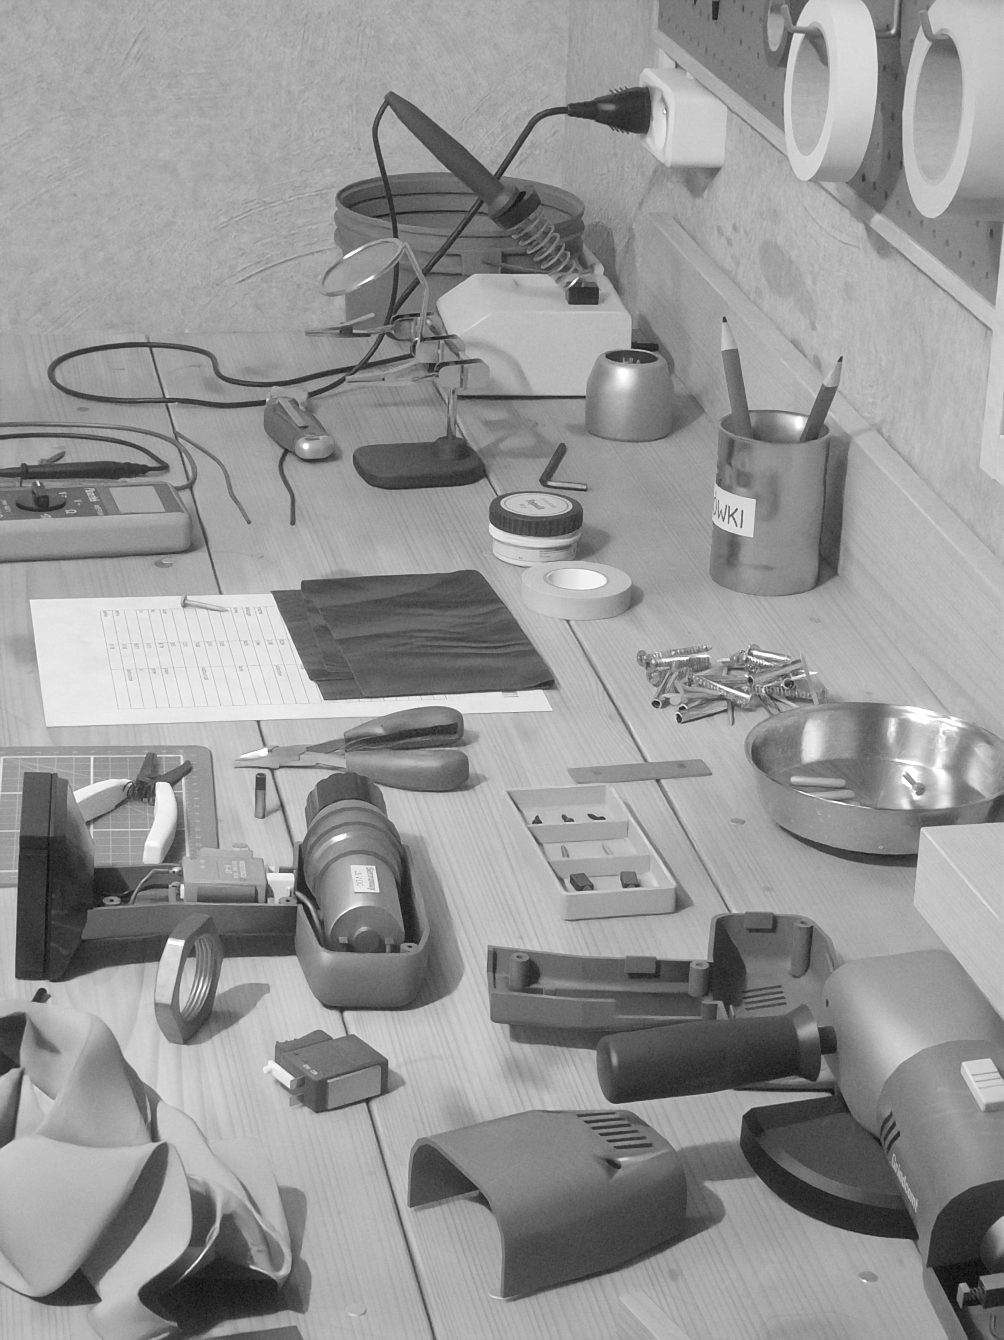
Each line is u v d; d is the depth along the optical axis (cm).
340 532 218.7
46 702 188.0
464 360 223.2
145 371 252.7
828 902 167.2
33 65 298.4
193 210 306.1
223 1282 131.2
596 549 217.6
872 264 213.1
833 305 222.2
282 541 216.5
